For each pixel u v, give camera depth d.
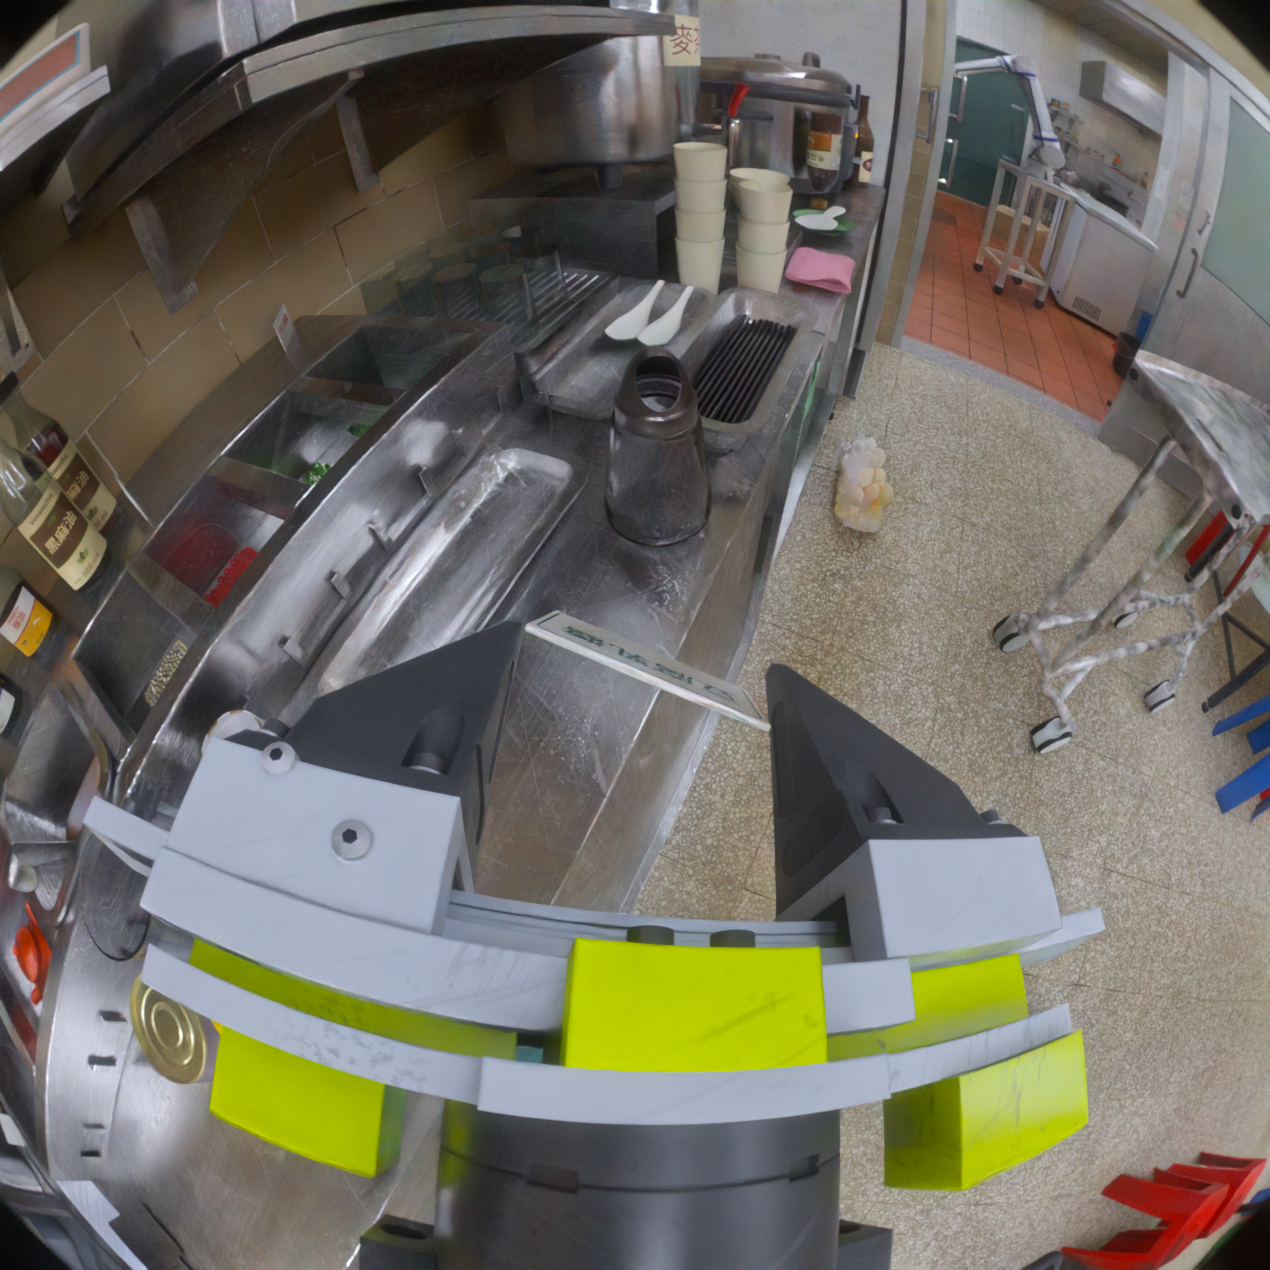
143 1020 0.177
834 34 0.712
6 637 0.254
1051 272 2.184
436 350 0.492
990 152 3.236
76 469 0.302
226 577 0.449
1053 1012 0.058
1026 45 1.760
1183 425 0.469
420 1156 0.262
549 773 0.350
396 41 0.145
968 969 0.073
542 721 0.369
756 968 0.054
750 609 1.124
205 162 0.216
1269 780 0.767
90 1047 0.175
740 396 0.509
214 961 0.053
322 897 0.059
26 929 0.201
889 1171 0.050
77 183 0.152
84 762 0.321
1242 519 0.420
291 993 0.055
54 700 0.284
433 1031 0.057
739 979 0.053
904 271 1.736
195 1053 0.174
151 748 0.261
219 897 0.053
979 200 3.799
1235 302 0.816
